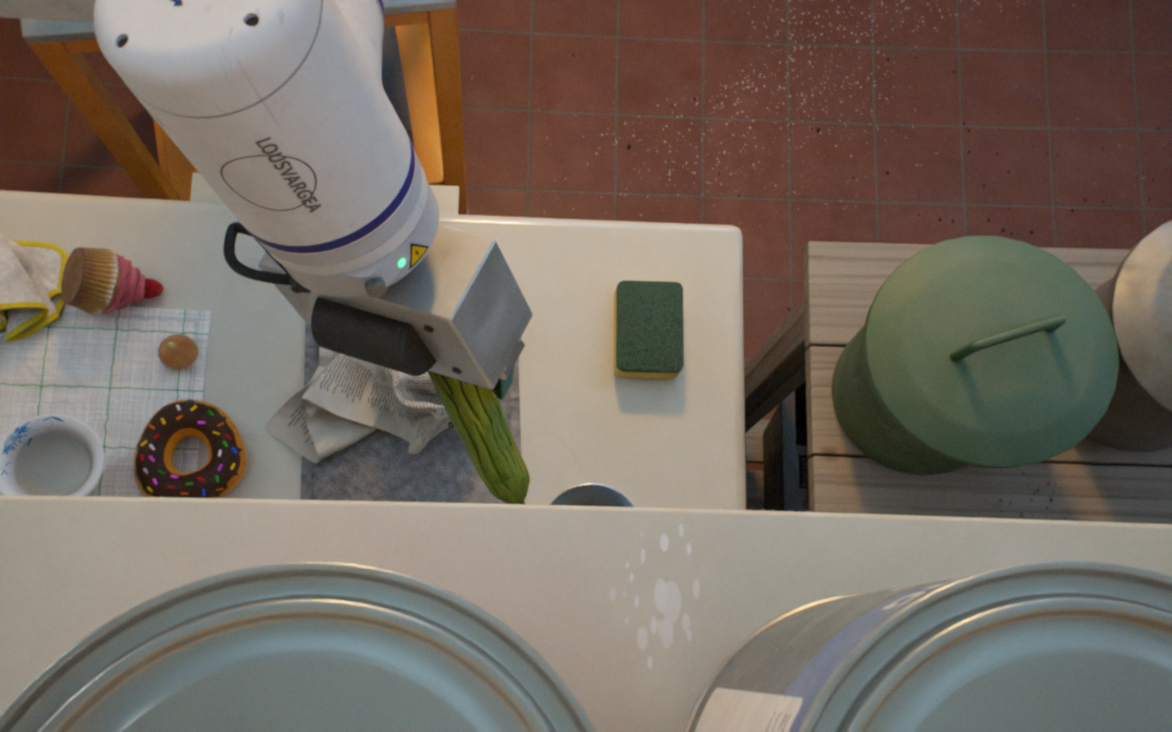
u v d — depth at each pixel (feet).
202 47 1.743
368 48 2.023
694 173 7.212
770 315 7.040
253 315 3.978
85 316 3.934
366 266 2.192
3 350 3.892
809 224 7.186
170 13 1.785
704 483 3.951
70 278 3.812
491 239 2.367
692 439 3.982
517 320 2.553
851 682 0.978
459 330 2.340
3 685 1.411
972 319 3.325
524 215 7.079
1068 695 0.981
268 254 2.464
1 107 7.007
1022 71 7.499
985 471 3.925
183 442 3.862
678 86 7.332
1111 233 7.294
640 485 3.935
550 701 0.959
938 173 7.314
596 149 7.205
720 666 1.454
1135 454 3.969
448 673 0.955
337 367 3.801
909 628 0.991
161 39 1.763
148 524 1.461
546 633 1.462
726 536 1.504
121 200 4.043
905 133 7.359
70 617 1.431
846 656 0.977
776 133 7.305
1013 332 3.211
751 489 6.385
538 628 1.463
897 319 3.356
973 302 3.344
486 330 2.440
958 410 3.291
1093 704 0.981
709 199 7.180
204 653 0.947
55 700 0.936
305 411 3.826
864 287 4.040
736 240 4.158
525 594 1.471
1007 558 1.522
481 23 7.337
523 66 7.293
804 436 6.451
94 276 3.750
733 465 3.972
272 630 0.954
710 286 4.109
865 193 7.254
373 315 2.424
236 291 3.993
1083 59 7.542
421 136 6.376
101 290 3.762
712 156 7.244
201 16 1.769
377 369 3.782
